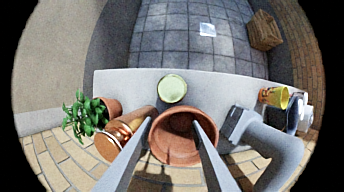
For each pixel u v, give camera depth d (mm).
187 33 950
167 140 236
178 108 167
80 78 445
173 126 302
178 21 959
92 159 189
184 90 246
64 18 179
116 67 857
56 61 235
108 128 138
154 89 316
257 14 491
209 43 919
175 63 979
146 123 79
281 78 550
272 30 485
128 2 738
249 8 764
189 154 196
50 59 189
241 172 159
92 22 417
